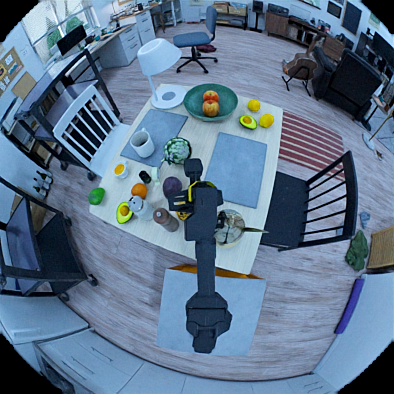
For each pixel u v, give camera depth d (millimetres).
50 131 883
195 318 365
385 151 1528
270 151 752
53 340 476
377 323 382
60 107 1136
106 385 340
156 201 706
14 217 799
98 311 1154
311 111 1755
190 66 2118
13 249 704
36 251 717
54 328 613
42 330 462
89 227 1438
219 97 855
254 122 769
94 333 1035
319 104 1803
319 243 683
